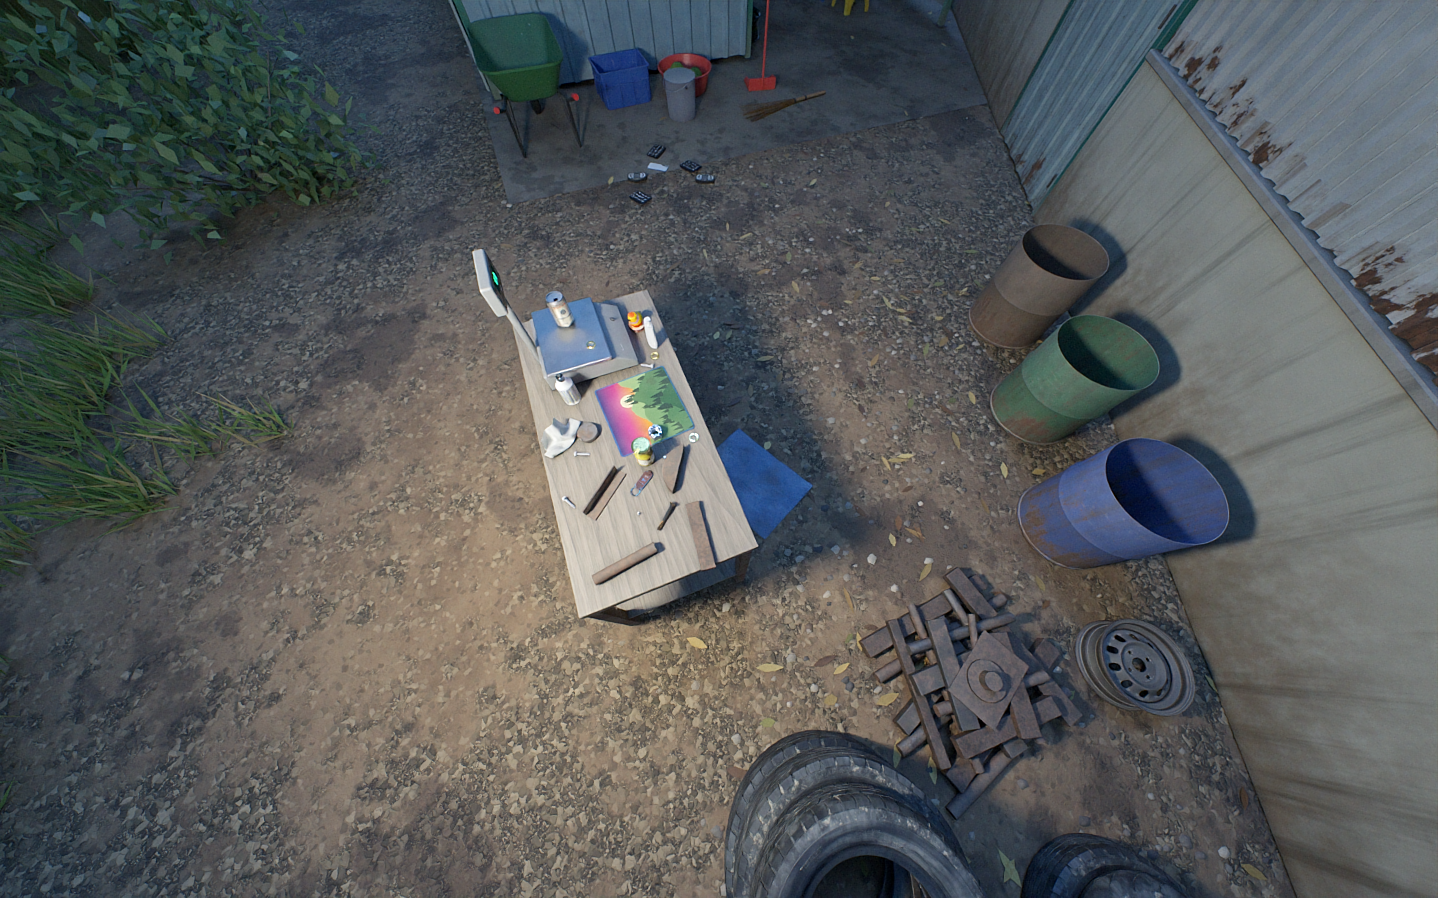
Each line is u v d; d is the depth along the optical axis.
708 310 2.587
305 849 1.439
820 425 2.236
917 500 2.056
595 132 3.429
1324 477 1.438
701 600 1.828
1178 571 1.885
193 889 1.389
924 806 1.220
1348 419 1.391
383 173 3.133
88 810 1.473
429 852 1.442
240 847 1.438
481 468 2.085
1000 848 1.478
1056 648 1.724
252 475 2.043
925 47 4.236
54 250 2.701
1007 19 3.551
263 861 1.424
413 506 1.990
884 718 1.646
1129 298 2.225
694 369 2.383
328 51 3.950
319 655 1.703
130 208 2.898
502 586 1.837
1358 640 1.335
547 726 1.611
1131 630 1.725
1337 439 1.414
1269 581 1.565
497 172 3.167
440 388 2.291
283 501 1.988
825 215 3.020
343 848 1.442
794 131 3.497
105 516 1.938
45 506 1.954
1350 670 1.347
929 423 2.255
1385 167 1.363
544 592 1.829
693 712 1.642
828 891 1.419
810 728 1.626
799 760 1.327
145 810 1.476
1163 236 2.064
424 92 3.658
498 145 3.319
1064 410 1.930
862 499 2.053
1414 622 1.229
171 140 2.550
